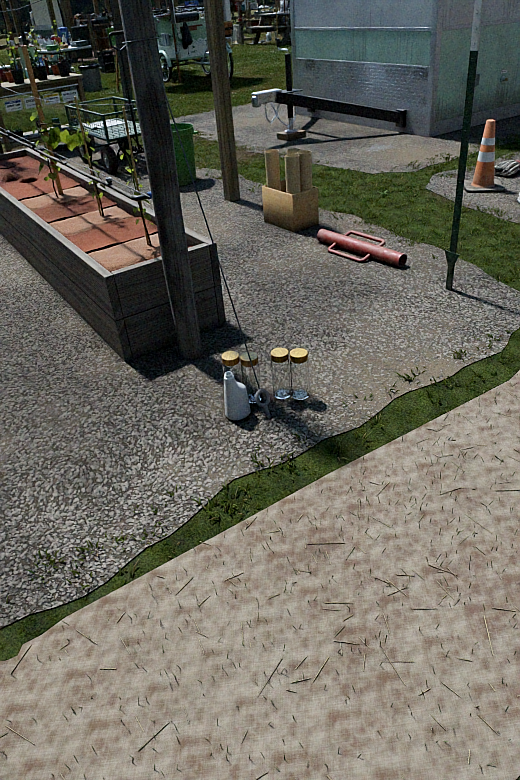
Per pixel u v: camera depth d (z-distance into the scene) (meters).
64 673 1.369
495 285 2.865
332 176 4.674
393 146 5.355
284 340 2.576
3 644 1.447
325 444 1.988
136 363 2.511
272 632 1.421
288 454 1.933
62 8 16.186
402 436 1.955
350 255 3.304
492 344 2.386
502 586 1.474
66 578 1.600
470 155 4.920
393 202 4.029
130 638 1.435
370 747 1.184
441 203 3.943
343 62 6.104
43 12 18.946
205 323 2.683
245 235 3.695
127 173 5.261
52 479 1.940
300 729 1.226
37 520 1.790
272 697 1.288
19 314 3.006
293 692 1.294
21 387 2.425
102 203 3.306
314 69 6.505
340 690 1.289
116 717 1.275
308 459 1.932
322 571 1.558
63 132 3.282
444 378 2.229
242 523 1.720
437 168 4.653
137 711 1.283
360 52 5.866
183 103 8.420
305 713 1.253
